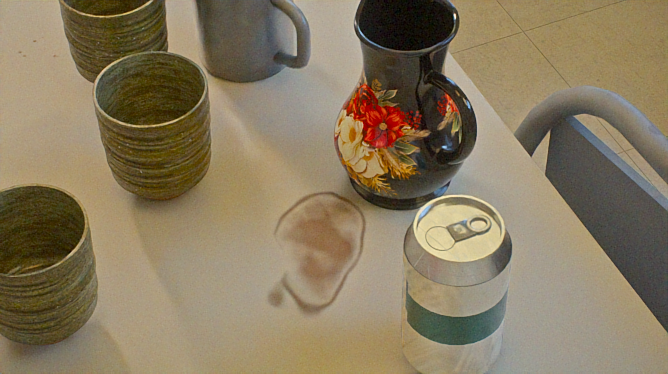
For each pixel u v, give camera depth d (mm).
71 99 1133
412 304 891
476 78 2255
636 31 2331
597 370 943
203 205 1051
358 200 1053
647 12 2365
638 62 2278
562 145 1130
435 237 868
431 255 855
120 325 973
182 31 1190
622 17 2356
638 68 2268
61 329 933
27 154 1090
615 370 943
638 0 2387
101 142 1098
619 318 974
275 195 1057
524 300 985
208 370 946
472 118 945
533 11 2369
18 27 1195
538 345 958
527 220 1037
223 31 1106
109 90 1029
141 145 988
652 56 2288
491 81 2250
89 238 920
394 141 994
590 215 1137
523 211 1044
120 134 988
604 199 1109
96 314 980
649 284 1104
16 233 962
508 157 1083
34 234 967
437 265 856
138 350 959
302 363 950
